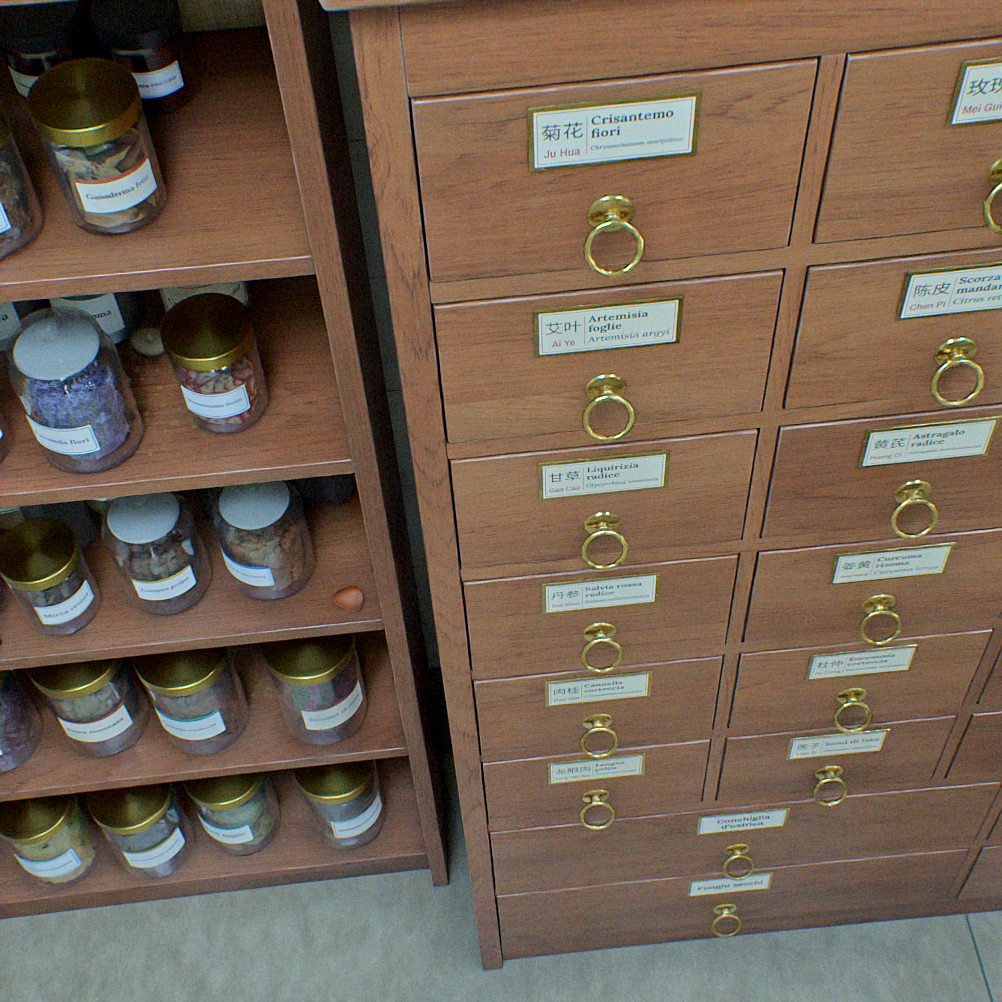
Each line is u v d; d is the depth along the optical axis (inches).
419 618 89.85
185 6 56.90
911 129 41.68
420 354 47.10
